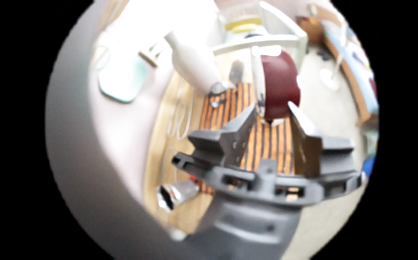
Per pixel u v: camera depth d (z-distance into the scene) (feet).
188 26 1.718
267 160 0.166
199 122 1.166
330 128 2.044
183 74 0.903
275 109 0.376
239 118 0.302
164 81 1.384
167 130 1.366
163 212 0.960
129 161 0.893
